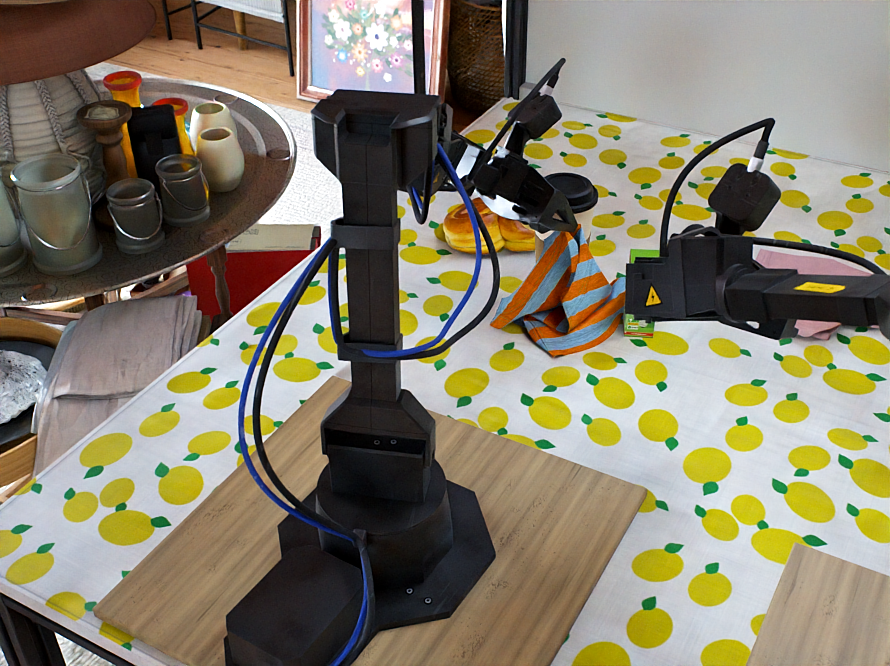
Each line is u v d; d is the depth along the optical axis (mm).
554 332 1340
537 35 1878
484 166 1187
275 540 1060
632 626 986
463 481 1124
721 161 1732
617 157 1748
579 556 1039
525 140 1196
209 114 2127
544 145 1787
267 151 2226
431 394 1262
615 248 1520
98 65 3984
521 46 1878
